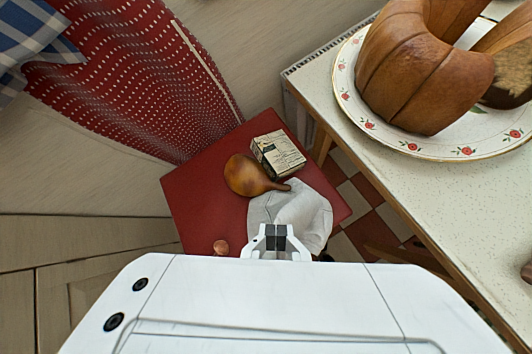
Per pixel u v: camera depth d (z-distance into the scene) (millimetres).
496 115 228
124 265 575
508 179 214
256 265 105
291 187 372
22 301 347
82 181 448
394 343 71
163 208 820
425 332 72
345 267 103
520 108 218
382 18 218
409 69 187
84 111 313
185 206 436
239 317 79
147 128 370
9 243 376
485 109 238
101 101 284
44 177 383
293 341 72
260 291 90
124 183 540
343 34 469
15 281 353
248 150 451
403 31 190
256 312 81
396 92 209
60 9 200
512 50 183
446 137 230
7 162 319
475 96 168
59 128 322
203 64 294
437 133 239
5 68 177
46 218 459
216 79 332
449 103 181
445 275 359
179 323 79
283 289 91
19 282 357
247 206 405
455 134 231
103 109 308
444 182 228
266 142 378
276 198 380
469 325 71
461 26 223
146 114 346
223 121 460
